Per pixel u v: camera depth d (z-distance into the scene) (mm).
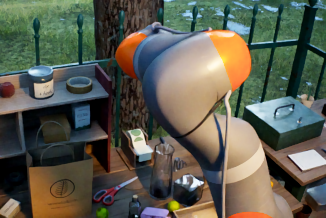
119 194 1443
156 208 1332
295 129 1651
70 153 1309
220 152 753
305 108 1819
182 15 6506
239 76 729
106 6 2840
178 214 1364
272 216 794
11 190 1398
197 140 741
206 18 6463
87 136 1443
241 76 734
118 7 2804
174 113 713
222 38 724
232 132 761
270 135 1665
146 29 1113
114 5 2802
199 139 739
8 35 5163
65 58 4338
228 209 804
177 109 710
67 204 1270
